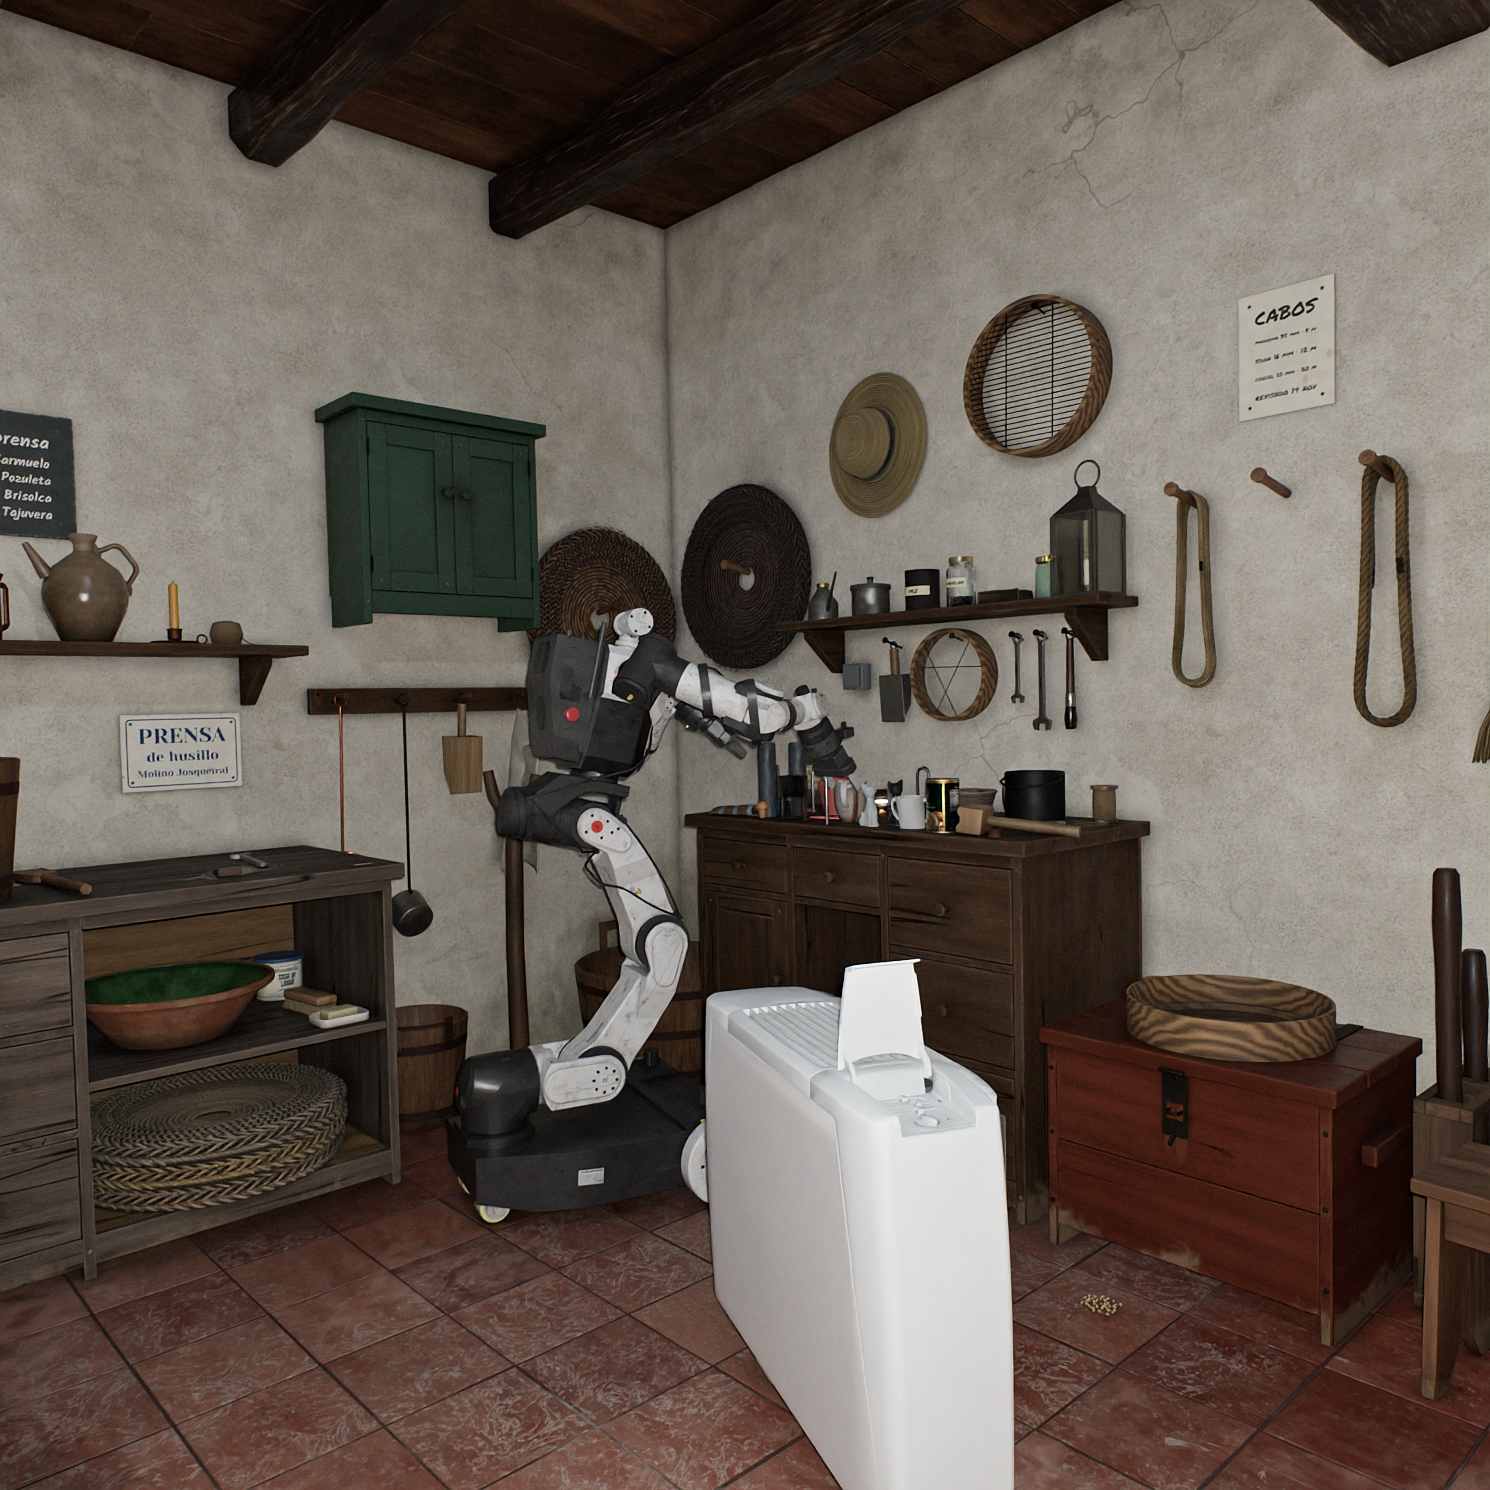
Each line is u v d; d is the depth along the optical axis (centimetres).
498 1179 261.3
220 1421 193.6
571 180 340.2
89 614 277.8
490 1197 261.3
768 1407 194.1
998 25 295.7
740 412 393.0
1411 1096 234.2
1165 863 287.6
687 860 423.4
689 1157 268.8
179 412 308.3
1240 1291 228.5
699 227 404.3
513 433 351.1
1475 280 233.9
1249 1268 218.4
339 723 332.2
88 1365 211.2
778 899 312.8
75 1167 241.3
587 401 397.0
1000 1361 151.7
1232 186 268.7
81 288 292.4
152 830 305.4
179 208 307.9
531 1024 384.8
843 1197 154.5
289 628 328.9
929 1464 148.8
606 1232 260.4
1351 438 252.1
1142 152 284.4
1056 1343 211.5
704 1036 337.9
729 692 261.5
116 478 298.3
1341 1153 209.6
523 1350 213.1
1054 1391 196.9
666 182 380.2
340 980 306.8
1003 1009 261.0
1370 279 248.1
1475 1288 202.0
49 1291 239.0
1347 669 254.5
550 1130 277.3
